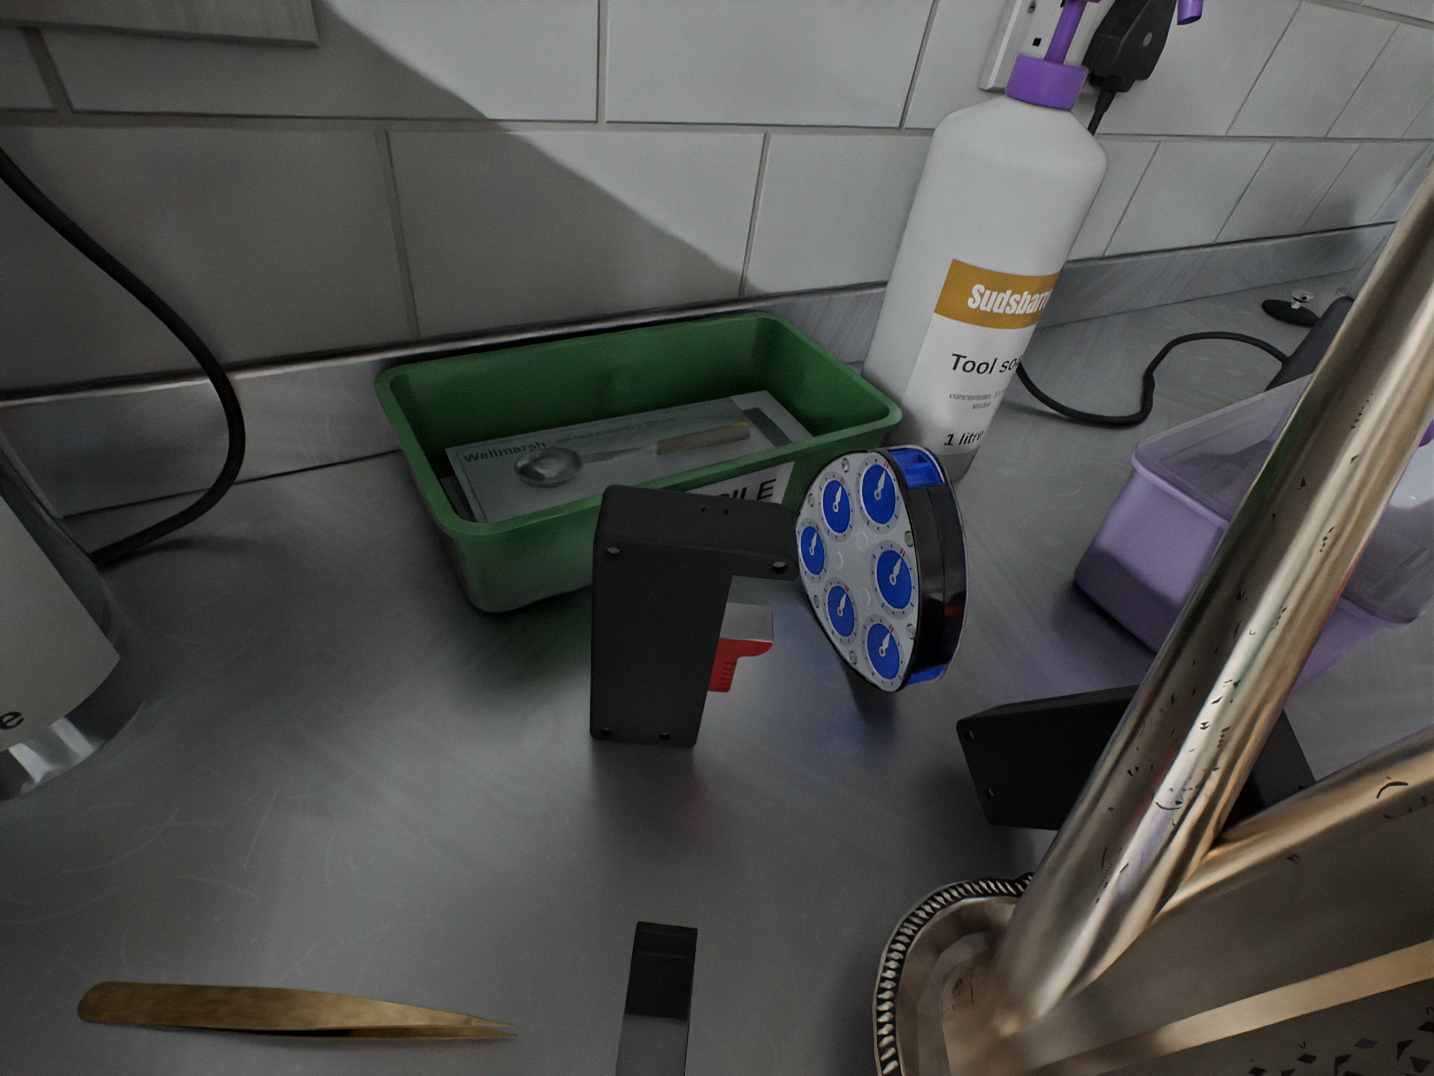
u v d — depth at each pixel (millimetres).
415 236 322
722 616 223
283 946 209
